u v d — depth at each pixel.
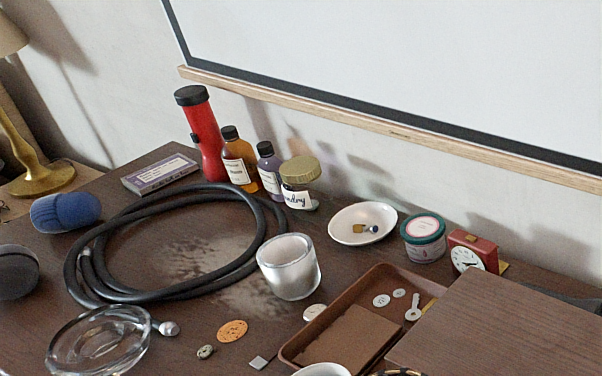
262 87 0.983
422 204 0.984
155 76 1.150
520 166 0.800
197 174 1.100
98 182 1.078
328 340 0.748
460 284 0.728
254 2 0.877
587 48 0.663
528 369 0.623
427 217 0.910
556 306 0.697
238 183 1.028
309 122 1.003
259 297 0.839
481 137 0.814
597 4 0.629
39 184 1.382
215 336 0.780
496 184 0.876
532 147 0.781
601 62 0.665
